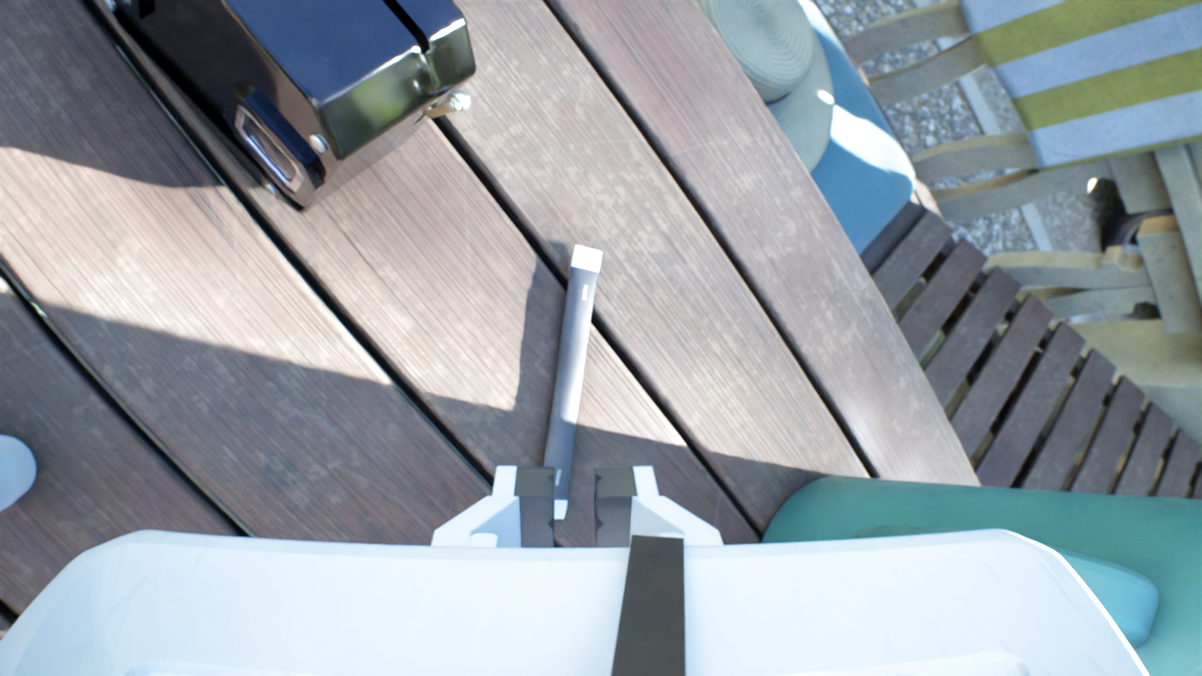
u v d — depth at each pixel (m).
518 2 0.264
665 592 0.115
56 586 0.106
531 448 0.261
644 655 0.096
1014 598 0.117
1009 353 0.979
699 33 0.309
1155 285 0.987
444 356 0.246
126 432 0.192
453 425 0.247
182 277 0.203
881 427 0.363
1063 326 1.024
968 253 1.052
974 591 0.120
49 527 0.179
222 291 0.209
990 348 1.193
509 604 0.118
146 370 0.196
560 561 0.129
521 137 0.263
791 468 0.328
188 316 0.203
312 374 0.223
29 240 0.179
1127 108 0.802
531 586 0.122
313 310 0.224
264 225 0.225
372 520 0.231
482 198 0.255
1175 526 0.181
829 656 0.106
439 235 0.246
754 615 0.116
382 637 0.108
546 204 0.268
